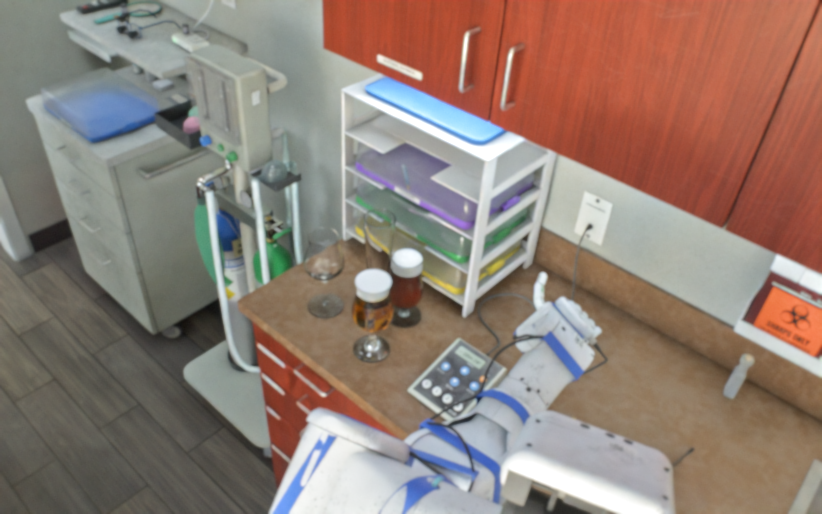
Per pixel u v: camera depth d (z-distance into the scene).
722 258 1.316
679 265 1.390
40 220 2.855
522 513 0.518
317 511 0.619
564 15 0.943
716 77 0.841
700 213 0.941
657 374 1.385
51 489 2.057
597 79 0.954
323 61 1.853
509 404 0.951
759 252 1.258
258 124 1.624
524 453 0.485
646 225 1.400
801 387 1.309
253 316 1.460
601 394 1.336
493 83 1.082
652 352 1.433
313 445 0.646
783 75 0.787
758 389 1.368
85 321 2.613
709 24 0.817
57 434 2.211
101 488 2.073
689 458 1.230
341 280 1.551
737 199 0.916
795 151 0.817
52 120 2.107
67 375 2.403
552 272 1.617
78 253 2.919
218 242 1.773
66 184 2.346
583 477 0.470
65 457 2.147
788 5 0.750
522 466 0.483
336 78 1.849
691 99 0.876
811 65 0.762
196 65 1.602
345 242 1.658
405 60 1.187
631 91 0.928
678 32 0.847
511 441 0.928
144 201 2.143
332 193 2.115
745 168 0.869
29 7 2.426
